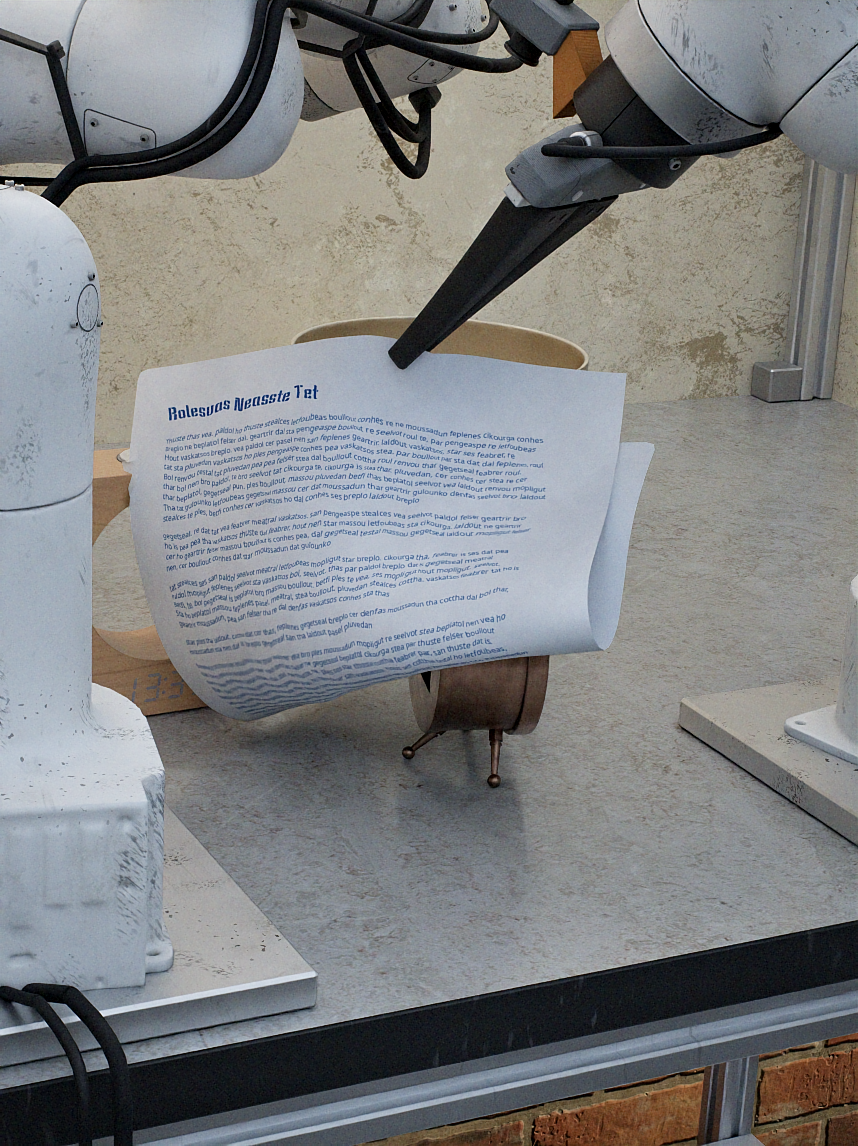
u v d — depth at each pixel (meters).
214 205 1.600
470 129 1.669
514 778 1.103
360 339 1.069
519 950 0.939
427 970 0.919
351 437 1.059
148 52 0.962
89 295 0.829
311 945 0.934
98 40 0.969
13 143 1.000
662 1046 0.972
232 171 0.985
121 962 0.857
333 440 1.060
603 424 1.056
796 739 1.126
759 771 1.113
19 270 0.808
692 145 0.922
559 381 1.068
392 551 1.028
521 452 1.053
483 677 1.060
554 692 1.212
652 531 1.490
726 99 0.937
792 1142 2.361
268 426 1.076
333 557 1.036
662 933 0.960
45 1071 0.833
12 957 0.848
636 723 1.177
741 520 1.523
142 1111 0.850
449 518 1.034
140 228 1.581
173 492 1.095
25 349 0.812
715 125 0.946
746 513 1.539
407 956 0.929
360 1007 0.888
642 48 0.940
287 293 1.645
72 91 0.975
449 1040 0.903
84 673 0.880
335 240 1.648
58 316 0.817
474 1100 0.931
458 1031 0.904
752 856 1.035
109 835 0.839
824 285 1.815
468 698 1.065
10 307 0.807
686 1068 0.977
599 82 0.968
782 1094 2.334
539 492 1.037
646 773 1.117
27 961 0.849
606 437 1.051
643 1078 0.968
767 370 1.824
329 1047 0.878
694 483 1.600
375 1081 0.906
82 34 0.972
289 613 1.043
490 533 1.024
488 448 1.056
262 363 1.088
